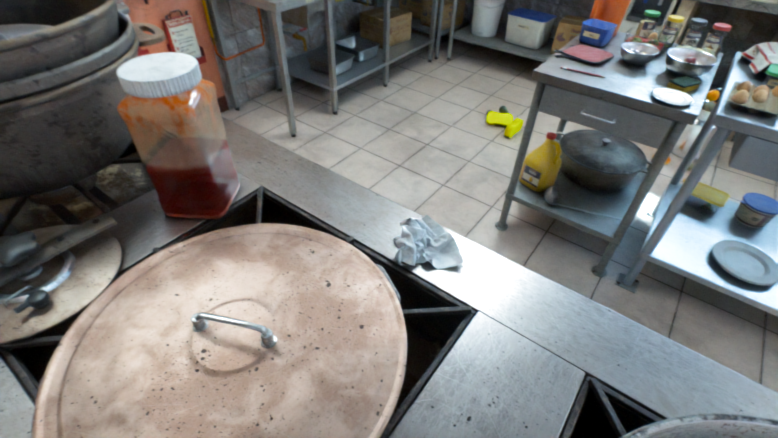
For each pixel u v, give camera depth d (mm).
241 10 2949
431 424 672
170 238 972
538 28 3511
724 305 1914
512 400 704
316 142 2884
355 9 3861
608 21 1957
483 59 4092
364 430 599
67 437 581
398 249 905
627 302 1915
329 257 842
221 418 595
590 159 2068
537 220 2326
